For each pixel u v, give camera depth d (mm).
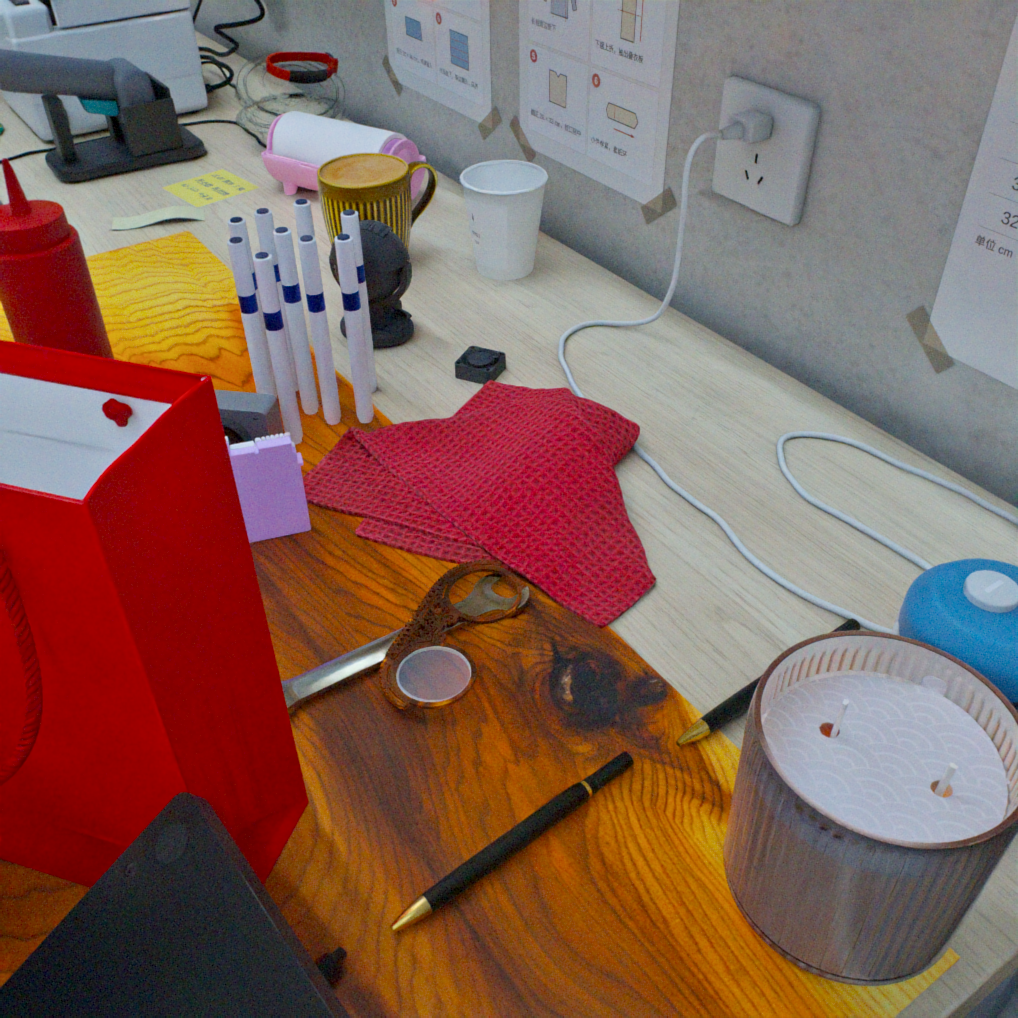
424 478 665
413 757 504
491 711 525
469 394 764
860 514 649
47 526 292
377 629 572
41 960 343
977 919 437
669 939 429
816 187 712
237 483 601
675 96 794
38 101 1159
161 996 317
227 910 322
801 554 620
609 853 461
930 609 419
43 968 341
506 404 700
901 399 719
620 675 543
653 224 873
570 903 442
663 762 499
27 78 1037
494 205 855
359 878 453
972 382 665
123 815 395
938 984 415
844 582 600
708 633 569
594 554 608
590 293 887
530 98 952
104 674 333
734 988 413
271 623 577
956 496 662
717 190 782
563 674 544
